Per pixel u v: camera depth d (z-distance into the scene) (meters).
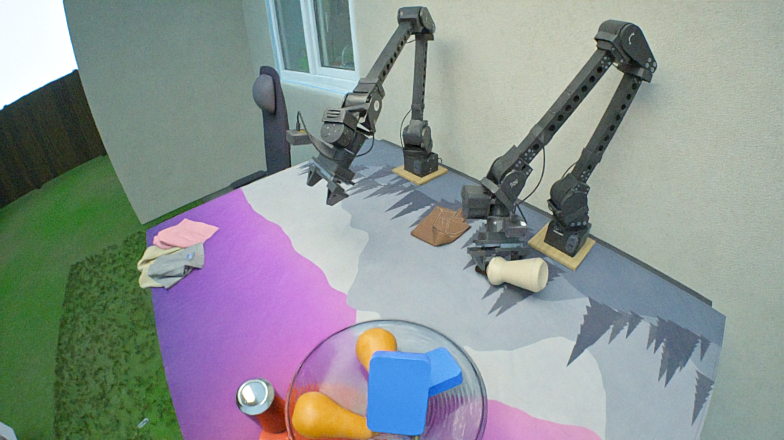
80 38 1.597
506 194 0.645
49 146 3.883
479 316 0.640
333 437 0.358
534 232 0.852
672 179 0.597
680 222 0.610
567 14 0.643
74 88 3.867
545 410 0.450
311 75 1.922
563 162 0.850
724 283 0.533
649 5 0.472
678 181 0.585
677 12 0.428
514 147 0.634
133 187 2.440
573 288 0.670
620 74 0.609
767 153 0.370
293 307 0.690
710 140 0.484
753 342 0.464
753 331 0.464
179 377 0.526
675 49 0.473
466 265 0.770
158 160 2.520
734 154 0.442
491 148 1.051
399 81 1.274
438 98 1.146
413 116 1.031
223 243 0.897
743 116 0.396
